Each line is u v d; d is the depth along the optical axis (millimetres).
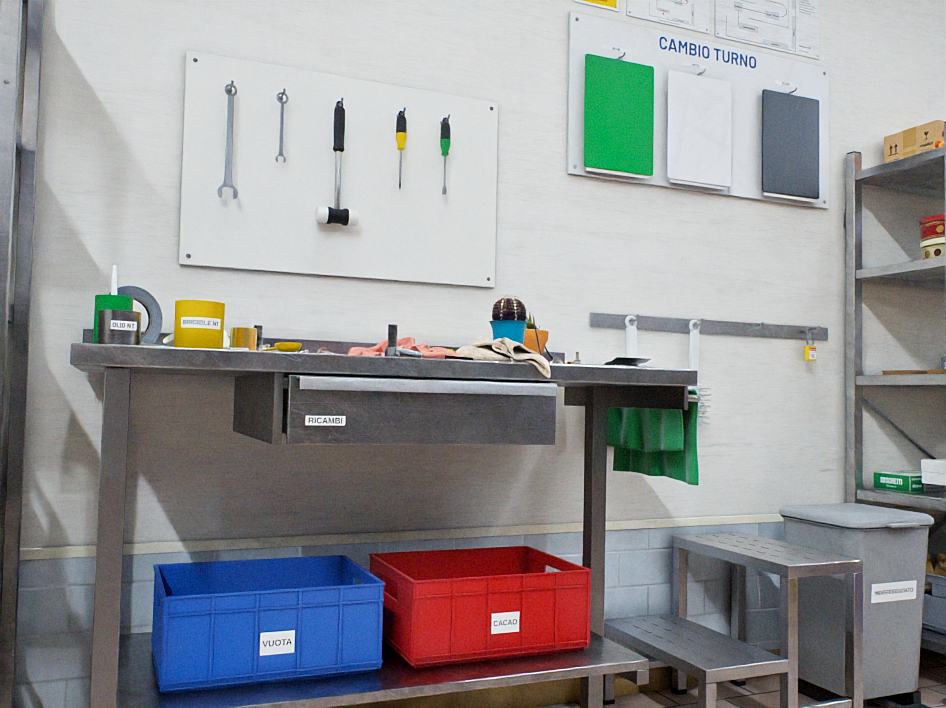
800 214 2691
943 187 2871
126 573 1883
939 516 2875
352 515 2093
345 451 2092
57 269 1857
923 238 2575
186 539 1940
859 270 2696
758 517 2572
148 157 1938
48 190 1855
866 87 2823
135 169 1926
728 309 2566
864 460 2759
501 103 2293
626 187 2440
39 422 1832
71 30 1885
